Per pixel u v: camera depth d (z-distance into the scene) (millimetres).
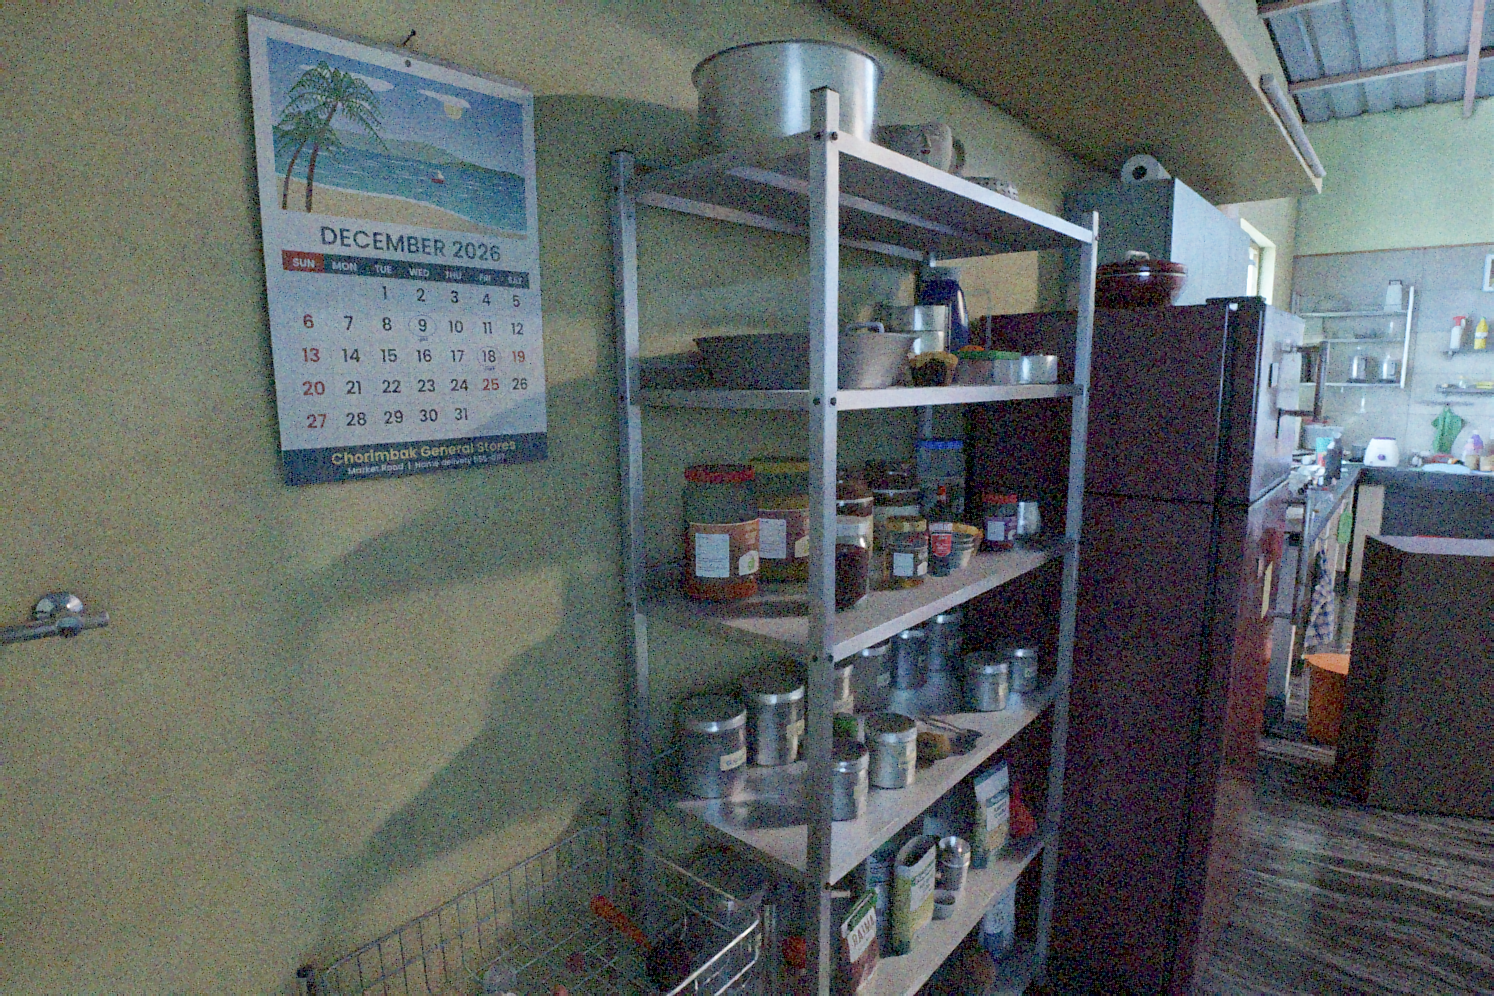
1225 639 1578
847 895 1508
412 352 930
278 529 847
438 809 1026
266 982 879
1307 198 5890
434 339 949
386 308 902
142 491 749
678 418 1278
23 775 697
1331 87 5199
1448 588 2399
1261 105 1943
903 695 1626
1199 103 1941
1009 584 1883
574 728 1183
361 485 910
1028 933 1960
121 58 697
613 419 1179
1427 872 2210
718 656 1411
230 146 773
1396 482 5175
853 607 1157
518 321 1032
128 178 713
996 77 1791
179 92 735
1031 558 1456
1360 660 2675
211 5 745
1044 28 1527
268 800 865
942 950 1354
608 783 1245
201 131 753
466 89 943
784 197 1145
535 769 1137
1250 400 1496
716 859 1356
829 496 946
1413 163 5425
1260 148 2320
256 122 780
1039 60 1688
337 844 929
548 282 1070
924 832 1716
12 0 634
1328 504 3805
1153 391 1613
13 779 692
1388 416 5724
